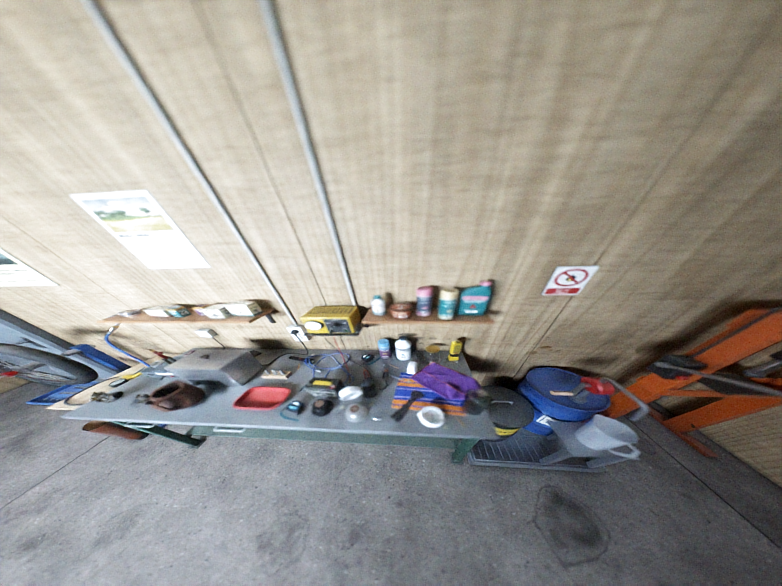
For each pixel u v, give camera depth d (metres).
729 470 1.083
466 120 0.507
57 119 0.551
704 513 0.925
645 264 0.753
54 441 1.379
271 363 1.155
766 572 0.763
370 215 0.685
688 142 0.512
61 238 0.818
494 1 0.388
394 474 1.119
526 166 0.566
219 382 0.952
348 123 0.524
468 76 0.456
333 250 0.787
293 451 1.259
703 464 1.114
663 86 0.450
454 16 0.402
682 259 0.731
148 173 0.632
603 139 0.517
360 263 0.822
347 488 1.064
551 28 0.406
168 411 0.781
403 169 0.587
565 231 0.685
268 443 1.314
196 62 0.464
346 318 0.831
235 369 0.937
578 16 0.394
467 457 1.190
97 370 1.631
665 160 0.540
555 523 0.910
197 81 0.486
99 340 1.372
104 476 1.159
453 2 0.391
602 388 0.843
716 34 0.400
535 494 1.012
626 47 0.417
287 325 1.137
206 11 0.415
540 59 0.434
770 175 0.549
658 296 0.853
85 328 1.277
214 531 0.923
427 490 1.044
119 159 0.610
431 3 0.394
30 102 0.530
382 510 0.974
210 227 0.748
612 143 0.522
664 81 0.445
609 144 0.524
